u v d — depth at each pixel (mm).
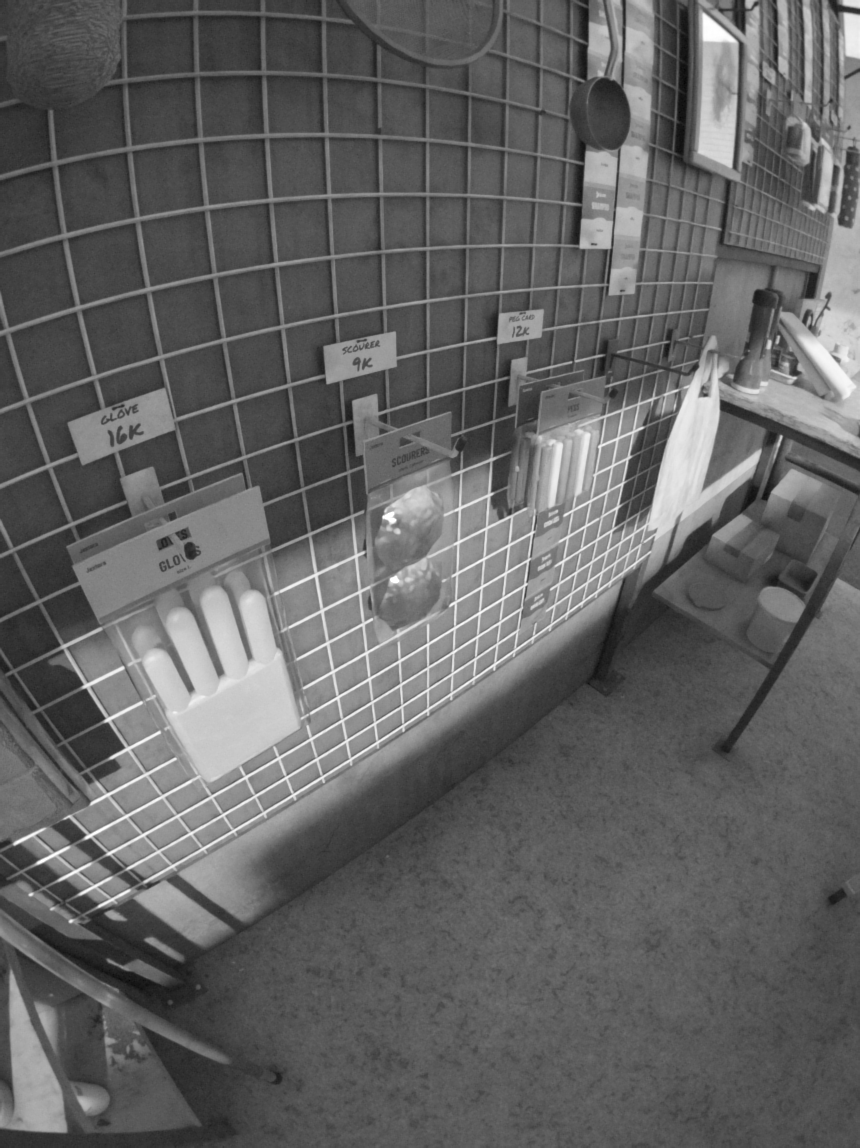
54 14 112
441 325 494
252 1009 807
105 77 159
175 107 250
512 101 396
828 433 779
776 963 816
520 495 605
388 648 697
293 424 444
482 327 529
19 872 443
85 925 577
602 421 773
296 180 333
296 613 560
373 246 404
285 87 284
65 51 129
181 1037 480
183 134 265
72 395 313
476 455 624
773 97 654
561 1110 649
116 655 434
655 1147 555
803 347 912
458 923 968
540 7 341
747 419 910
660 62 461
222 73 248
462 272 476
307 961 897
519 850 1097
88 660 416
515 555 791
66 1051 568
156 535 319
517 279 524
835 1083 554
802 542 1377
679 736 1320
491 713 1141
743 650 1149
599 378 552
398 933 952
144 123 244
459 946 929
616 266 601
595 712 1398
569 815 1161
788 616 1061
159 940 764
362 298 425
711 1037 720
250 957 894
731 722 1343
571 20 364
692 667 1513
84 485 350
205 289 338
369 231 394
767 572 1367
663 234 647
